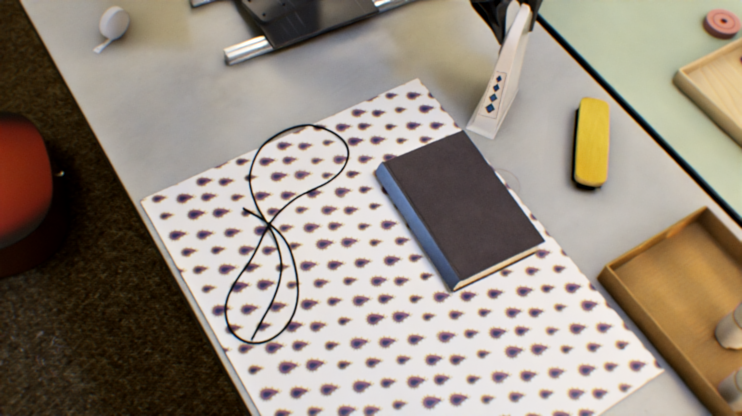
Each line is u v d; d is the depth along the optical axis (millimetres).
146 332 1806
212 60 1285
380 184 1173
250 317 1044
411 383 1011
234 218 1124
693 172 1237
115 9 1260
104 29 1259
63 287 1851
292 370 1009
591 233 1157
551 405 1008
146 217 1118
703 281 1123
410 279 1091
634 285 1111
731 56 1369
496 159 1218
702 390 1015
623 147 1249
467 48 1341
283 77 1276
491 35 1361
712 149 1260
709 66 1352
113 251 1911
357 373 1013
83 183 2009
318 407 985
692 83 1295
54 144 2067
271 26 1298
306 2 1325
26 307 1818
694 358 1057
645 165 1233
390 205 1155
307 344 1029
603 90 1311
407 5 1386
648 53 1366
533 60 1337
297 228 1122
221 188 1149
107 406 1709
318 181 1168
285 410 980
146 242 1931
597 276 1119
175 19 1328
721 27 1390
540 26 1382
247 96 1249
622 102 1307
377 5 1352
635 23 1404
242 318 1042
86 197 1988
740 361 1060
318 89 1268
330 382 1004
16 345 1767
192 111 1225
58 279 1861
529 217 1161
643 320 1061
